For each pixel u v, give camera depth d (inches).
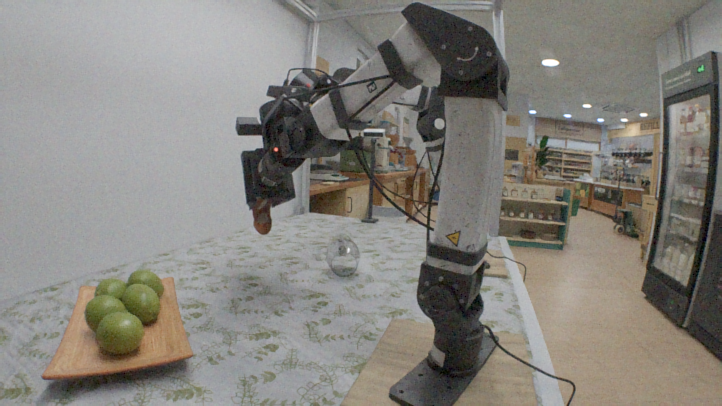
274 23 42.26
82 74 17.33
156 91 25.55
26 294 13.69
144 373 10.99
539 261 119.27
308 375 13.54
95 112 19.37
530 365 12.54
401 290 24.84
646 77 135.38
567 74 173.08
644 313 64.08
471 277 11.85
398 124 238.09
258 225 21.71
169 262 26.12
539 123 356.71
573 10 92.45
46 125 15.11
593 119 303.94
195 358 13.28
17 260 13.28
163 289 17.82
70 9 14.53
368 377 13.18
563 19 102.36
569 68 160.78
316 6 111.87
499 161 44.21
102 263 21.16
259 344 15.73
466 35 10.50
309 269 28.60
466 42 10.54
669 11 66.96
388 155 161.07
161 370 11.60
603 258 119.03
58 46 14.57
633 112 226.38
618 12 81.87
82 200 19.11
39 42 12.98
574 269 107.09
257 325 17.77
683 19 67.20
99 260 20.85
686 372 36.38
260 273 26.50
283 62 46.52
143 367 10.26
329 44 124.81
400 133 260.54
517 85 228.33
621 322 62.04
